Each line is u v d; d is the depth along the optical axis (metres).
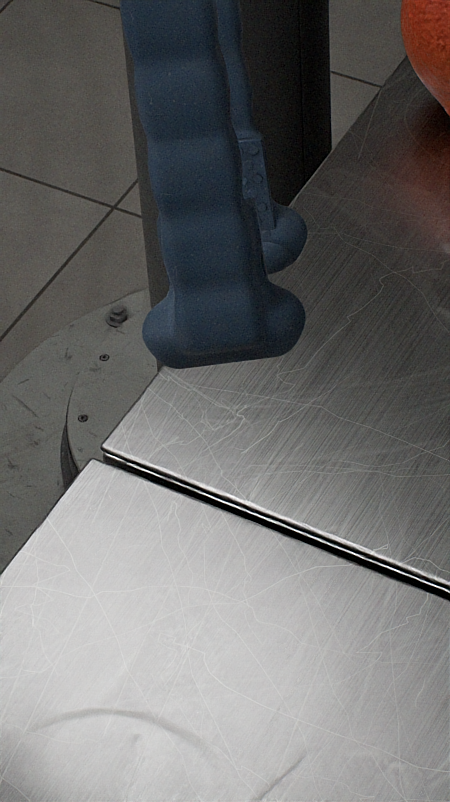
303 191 0.916
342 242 0.892
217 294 0.543
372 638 0.751
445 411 0.822
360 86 2.375
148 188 1.636
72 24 2.498
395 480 0.801
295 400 0.833
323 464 0.809
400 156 0.927
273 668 0.746
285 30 1.496
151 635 0.760
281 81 1.525
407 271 0.877
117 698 0.743
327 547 0.789
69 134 2.359
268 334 0.548
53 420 2.001
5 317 2.168
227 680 0.744
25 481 1.952
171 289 0.557
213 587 0.773
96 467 0.818
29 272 2.211
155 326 0.555
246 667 0.747
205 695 0.741
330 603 0.764
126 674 0.750
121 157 2.325
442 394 0.829
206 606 0.767
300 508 0.795
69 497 0.808
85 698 0.744
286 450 0.815
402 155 0.927
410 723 0.725
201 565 0.780
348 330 0.857
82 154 2.334
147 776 0.720
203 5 0.515
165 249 0.540
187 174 0.531
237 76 0.611
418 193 0.909
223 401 0.836
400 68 0.969
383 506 0.792
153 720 0.735
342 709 0.732
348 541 0.783
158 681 0.746
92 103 2.393
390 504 0.793
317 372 0.842
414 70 0.924
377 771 0.713
